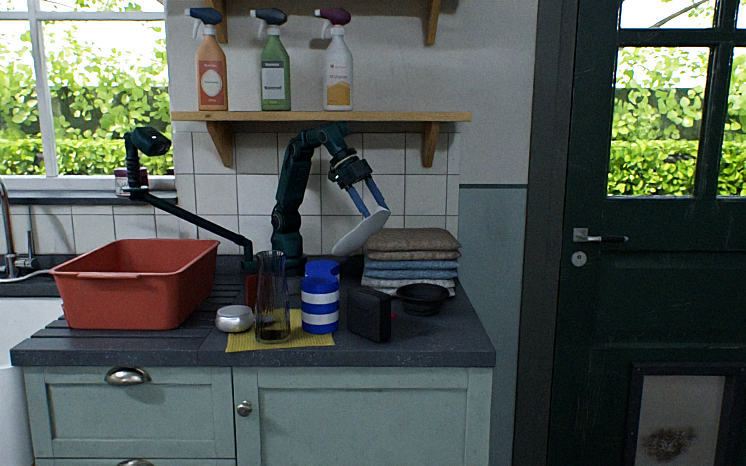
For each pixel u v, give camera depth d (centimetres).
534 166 182.8
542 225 186.6
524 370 196.7
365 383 132.5
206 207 186.4
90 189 202.0
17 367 131.3
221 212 186.7
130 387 133.5
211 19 154.9
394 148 182.6
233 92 179.8
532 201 185.0
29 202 184.2
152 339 135.0
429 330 141.0
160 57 1460.7
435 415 134.9
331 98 157.7
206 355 129.5
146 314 138.8
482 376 132.1
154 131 147.6
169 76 194.3
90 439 135.7
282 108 158.7
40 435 135.1
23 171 421.9
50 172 203.2
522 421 200.5
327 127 140.2
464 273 191.5
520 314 193.6
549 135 180.9
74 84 1408.9
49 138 201.2
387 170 183.9
